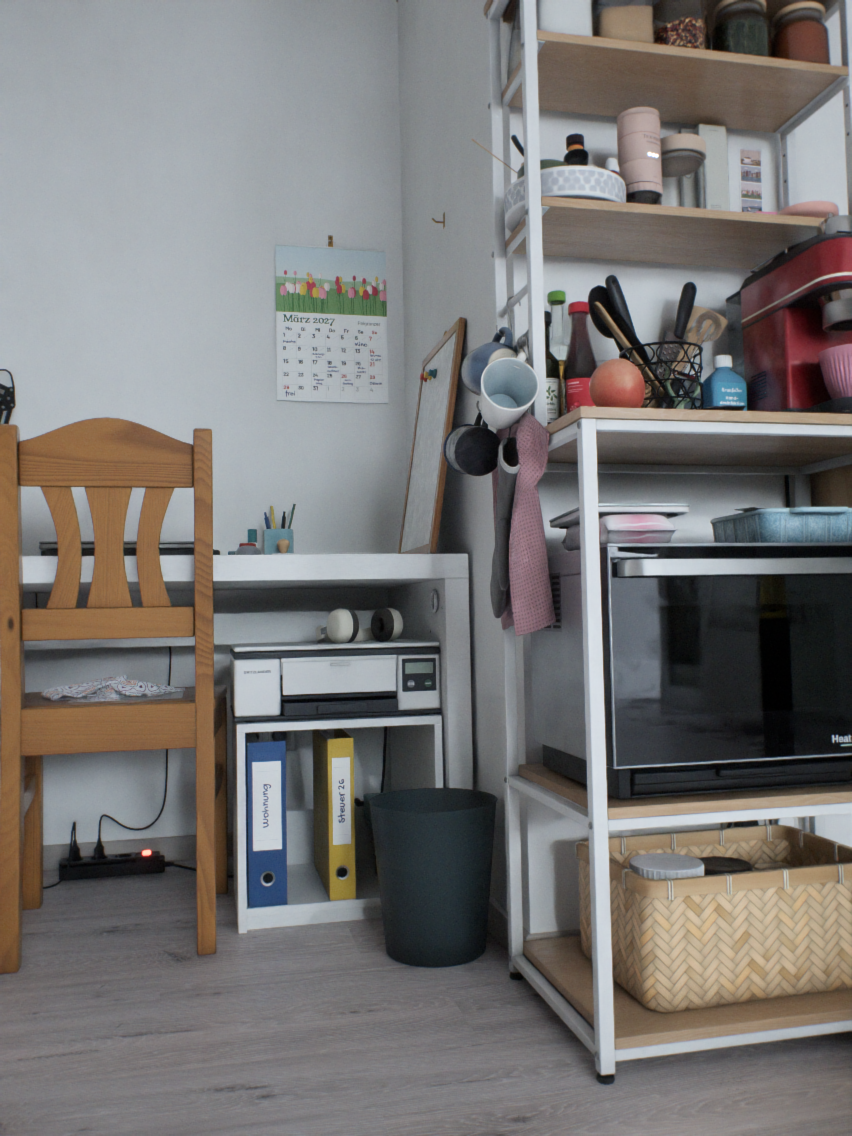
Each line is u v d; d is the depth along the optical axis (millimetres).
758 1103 1207
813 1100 1212
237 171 2631
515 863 1638
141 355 2547
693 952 1352
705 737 1328
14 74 2518
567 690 1461
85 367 2514
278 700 1957
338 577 1952
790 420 1376
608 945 1275
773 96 1721
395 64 2747
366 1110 1210
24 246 2499
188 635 1823
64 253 2520
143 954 1790
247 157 2639
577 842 1583
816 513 1469
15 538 1737
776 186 1878
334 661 1979
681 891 1351
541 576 1484
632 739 1304
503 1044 1387
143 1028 1466
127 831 2471
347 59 2717
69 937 1894
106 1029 1465
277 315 2621
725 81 1669
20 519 1759
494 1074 1297
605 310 1702
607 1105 1210
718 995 1358
